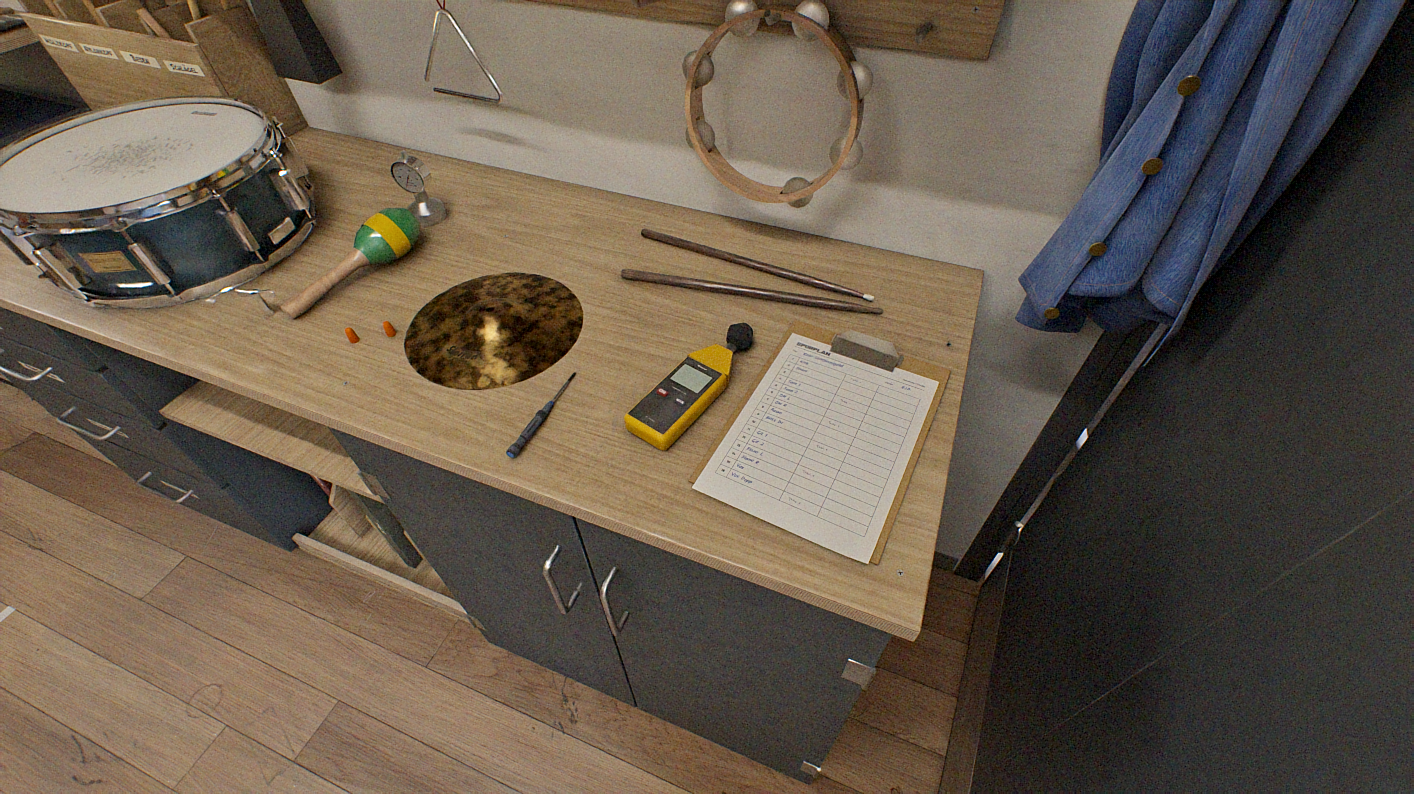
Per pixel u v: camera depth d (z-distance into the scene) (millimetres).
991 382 1140
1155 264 726
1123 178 684
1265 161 614
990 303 1028
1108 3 706
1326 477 474
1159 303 726
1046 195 876
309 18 1091
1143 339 959
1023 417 1170
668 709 1219
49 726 1383
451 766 1321
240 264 967
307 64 1109
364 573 1506
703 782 1297
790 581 639
